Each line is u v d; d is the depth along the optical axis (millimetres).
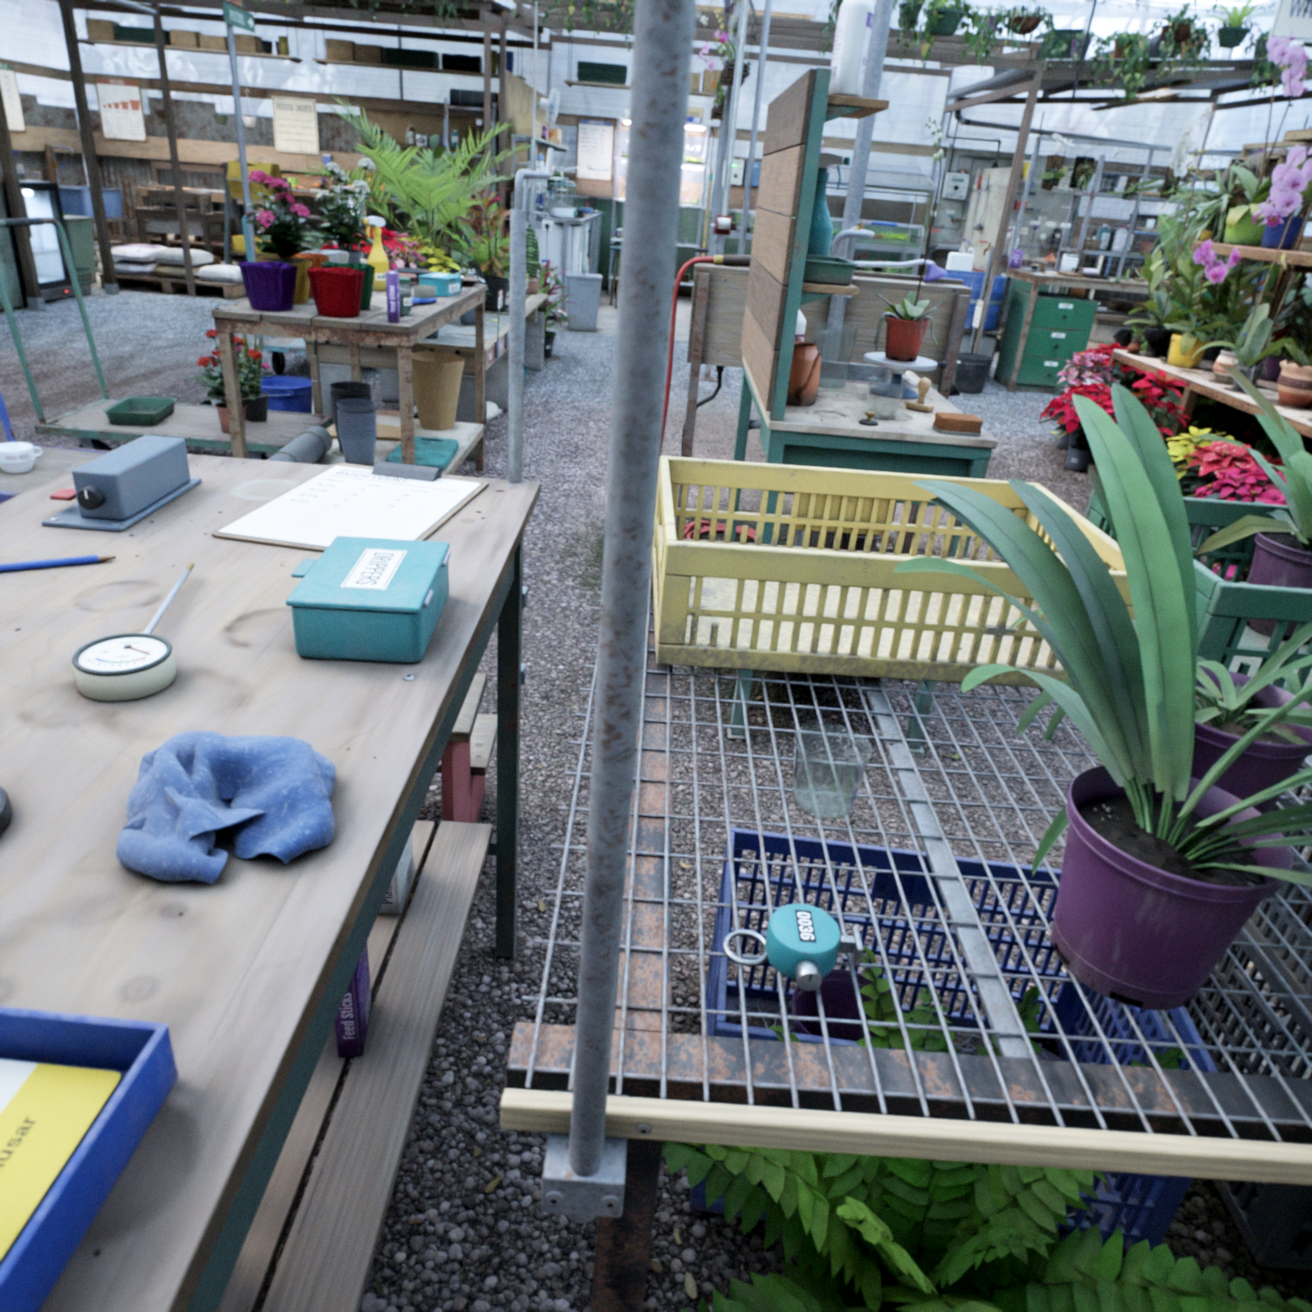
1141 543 603
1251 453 1225
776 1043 574
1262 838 610
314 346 4192
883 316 2363
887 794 2228
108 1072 432
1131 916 582
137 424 3829
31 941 513
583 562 3413
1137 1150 515
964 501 722
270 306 2881
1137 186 7192
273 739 645
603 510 3960
